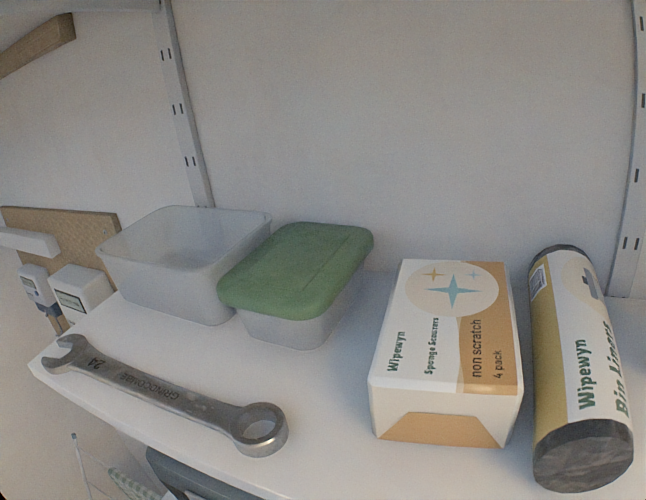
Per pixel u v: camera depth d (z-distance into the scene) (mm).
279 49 381
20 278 816
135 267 655
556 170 330
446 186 382
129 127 512
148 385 314
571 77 288
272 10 363
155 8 387
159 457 428
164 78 437
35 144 631
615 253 331
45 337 973
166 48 416
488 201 371
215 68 419
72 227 668
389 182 404
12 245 787
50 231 715
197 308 424
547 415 202
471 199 377
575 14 262
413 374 231
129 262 642
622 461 170
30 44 479
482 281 300
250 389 315
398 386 228
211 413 283
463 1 296
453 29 311
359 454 252
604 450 170
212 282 467
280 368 333
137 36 437
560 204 342
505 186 357
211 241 531
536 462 189
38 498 887
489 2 288
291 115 411
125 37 444
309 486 235
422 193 395
